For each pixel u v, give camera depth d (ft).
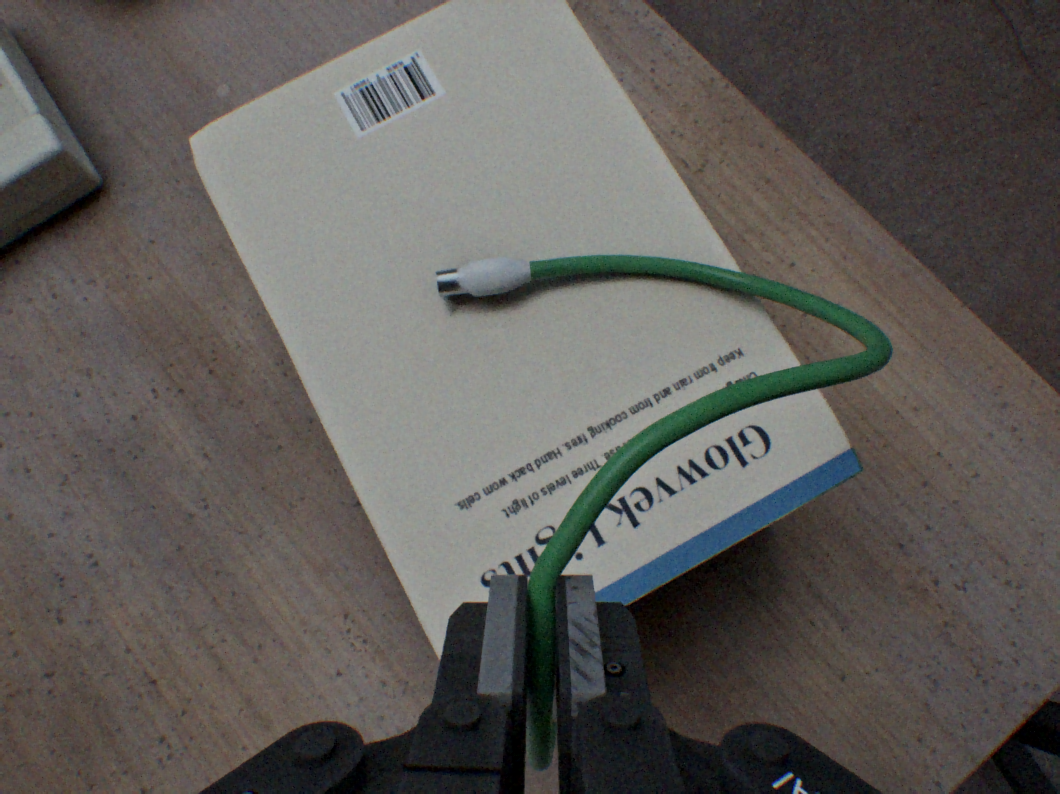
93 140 1.298
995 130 4.261
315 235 0.789
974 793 3.588
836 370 0.505
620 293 0.760
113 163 1.287
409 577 0.715
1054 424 1.126
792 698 1.067
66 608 1.140
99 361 1.217
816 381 0.497
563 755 0.393
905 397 1.145
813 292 1.185
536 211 0.782
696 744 0.368
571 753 0.382
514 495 0.725
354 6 1.327
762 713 1.065
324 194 0.797
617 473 0.461
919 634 1.076
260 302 1.224
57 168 1.192
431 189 0.792
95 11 1.350
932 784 1.037
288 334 0.771
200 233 1.254
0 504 1.177
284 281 0.781
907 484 1.119
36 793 1.088
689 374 0.742
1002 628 1.073
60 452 1.189
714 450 0.725
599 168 0.790
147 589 1.140
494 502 0.725
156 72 1.319
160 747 1.093
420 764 0.334
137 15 1.345
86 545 1.158
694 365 0.743
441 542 0.721
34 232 1.268
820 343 1.168
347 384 0.756
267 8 1.335
